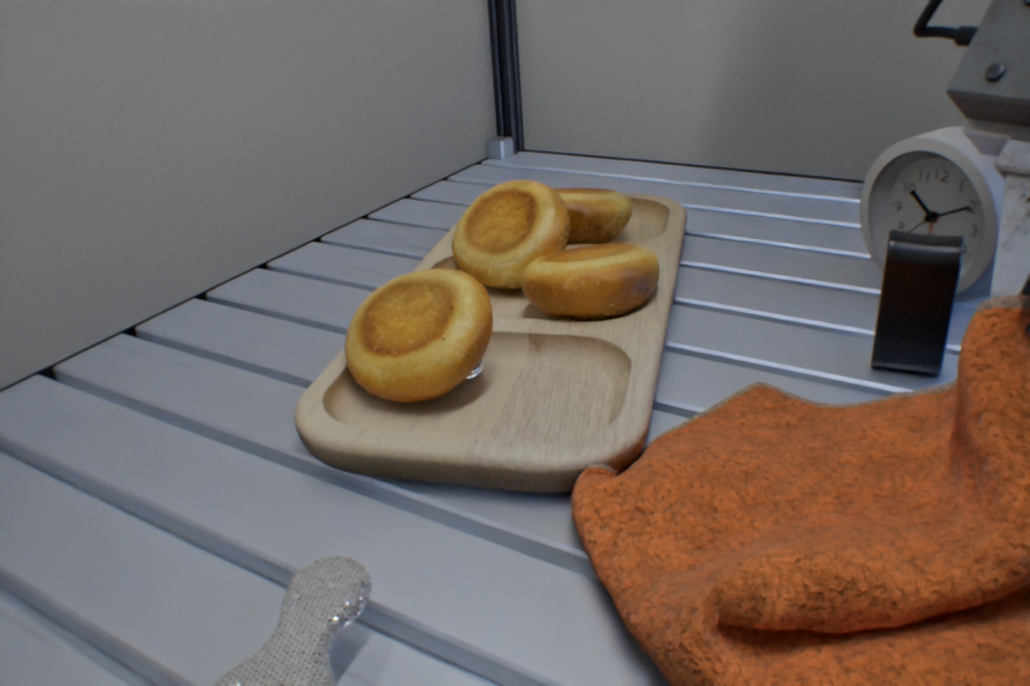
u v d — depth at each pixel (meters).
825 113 0.670
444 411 0.385
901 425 0.318
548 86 0.792
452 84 0.746
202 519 0.337
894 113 0.643
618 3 0.722
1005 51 0.273
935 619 0.236
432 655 0.282
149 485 0.361
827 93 0.663
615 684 0.252
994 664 0.216
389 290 0.407
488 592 0.290
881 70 0.635
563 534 0.315
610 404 0.379
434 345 0.371
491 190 0.513
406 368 0.371
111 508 0.347
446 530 0.322
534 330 0.426
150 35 0.485
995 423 0.249
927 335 0.386
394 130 0.690
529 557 0.305
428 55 0.709
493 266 0.481
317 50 0.600
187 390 0.435
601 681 0.253
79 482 0.379
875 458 0.304
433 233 0.629
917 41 0.613
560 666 0.259
